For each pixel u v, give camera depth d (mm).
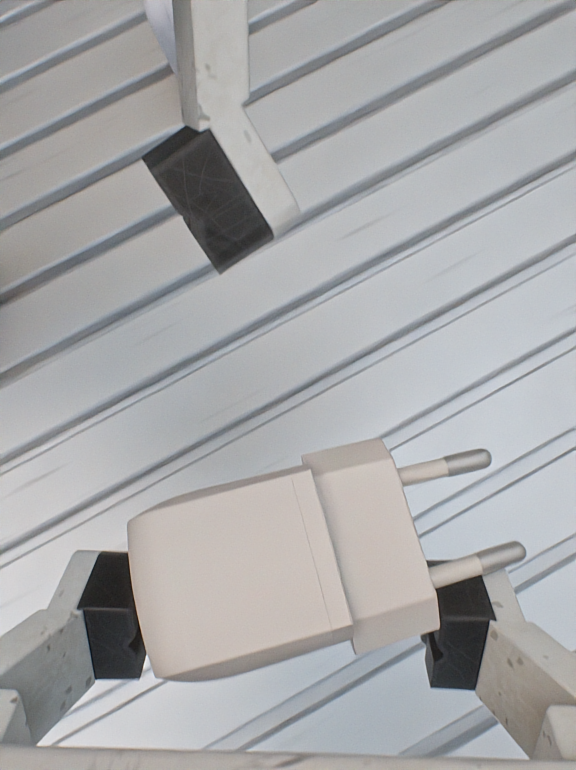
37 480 356
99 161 404
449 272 371
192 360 376
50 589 341
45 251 391
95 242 391
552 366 353
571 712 96
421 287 370
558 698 101
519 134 390
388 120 398
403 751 312
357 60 410
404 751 312
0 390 371
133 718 323
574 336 369
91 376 369
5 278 388
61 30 431
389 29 425
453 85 401
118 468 355
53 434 370
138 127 408
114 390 366
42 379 371
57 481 356
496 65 402
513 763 82
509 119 406
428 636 124
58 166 405
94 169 404
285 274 377
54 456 359
